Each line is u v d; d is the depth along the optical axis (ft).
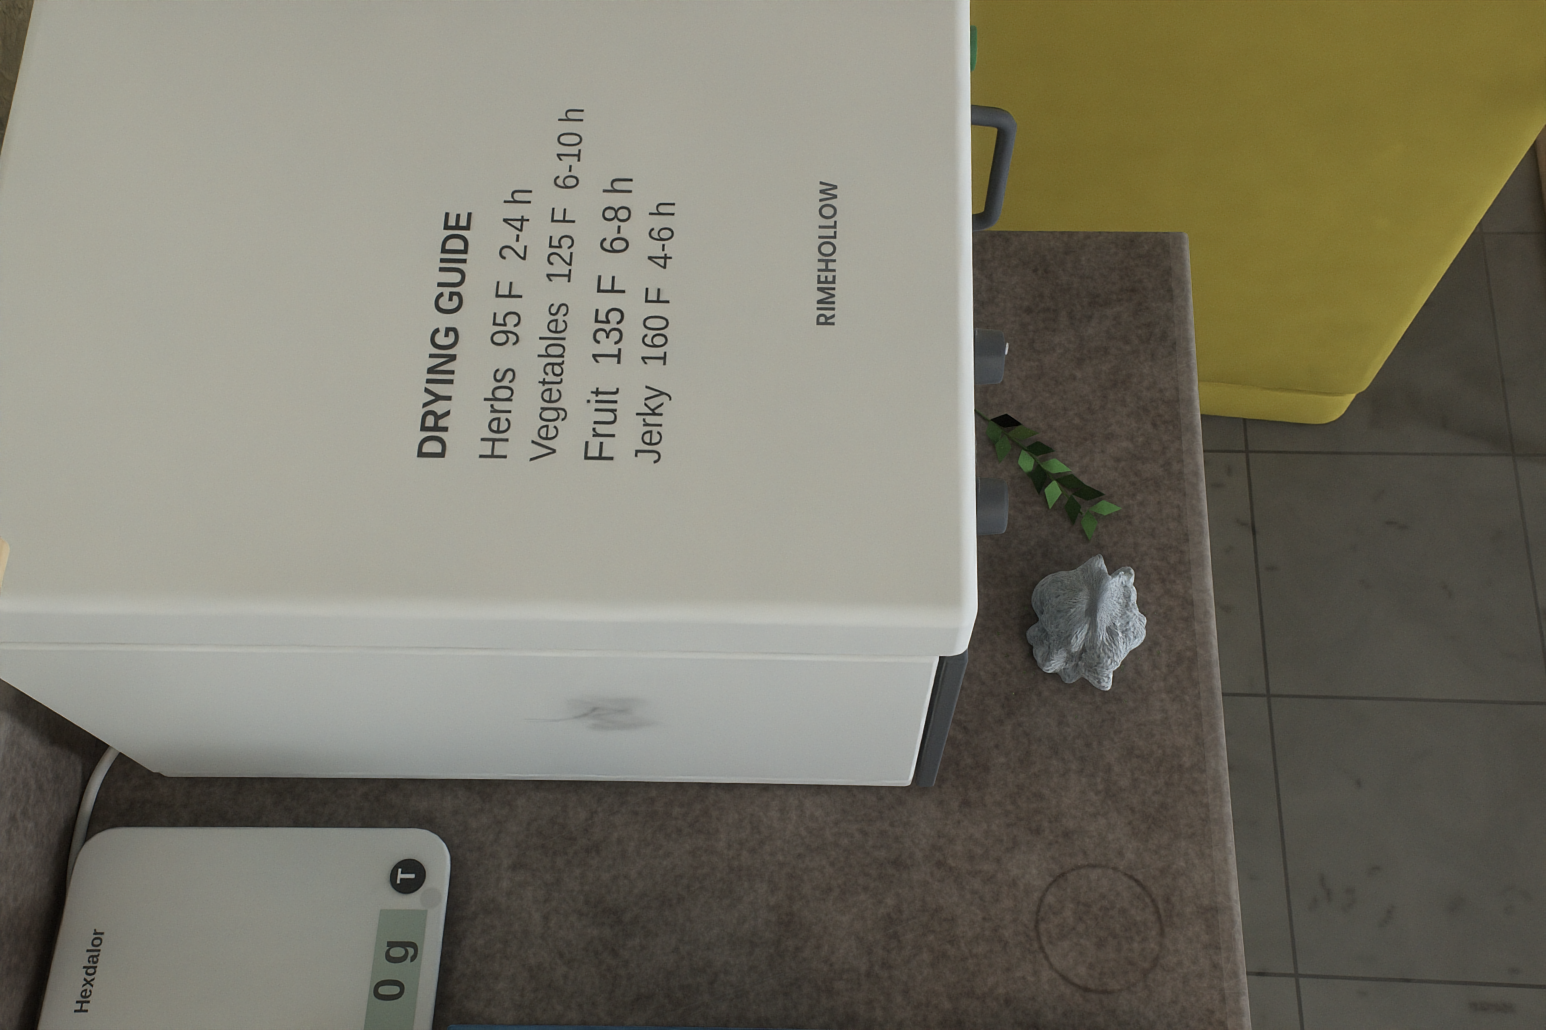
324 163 2.326
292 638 2.180
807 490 2.136
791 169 2.321
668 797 2.933
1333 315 5.751
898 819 2.915
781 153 2.331
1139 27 4.539
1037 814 2.918
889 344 2.216
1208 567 3.096
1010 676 3.013
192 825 2.922
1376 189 5.087
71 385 2.197
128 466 2.153
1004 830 2.907
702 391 2.191
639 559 2.101
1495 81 4.607
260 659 2.268
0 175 2.322
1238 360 6.092
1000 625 3.051
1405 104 4.724
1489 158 4.906
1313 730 6.060
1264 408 6.403
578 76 2.381
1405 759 6.019
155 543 2.113
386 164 2.326
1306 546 6.331
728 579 2.090
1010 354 3.264
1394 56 4.551
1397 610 6.232
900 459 2.152
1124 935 2.840
